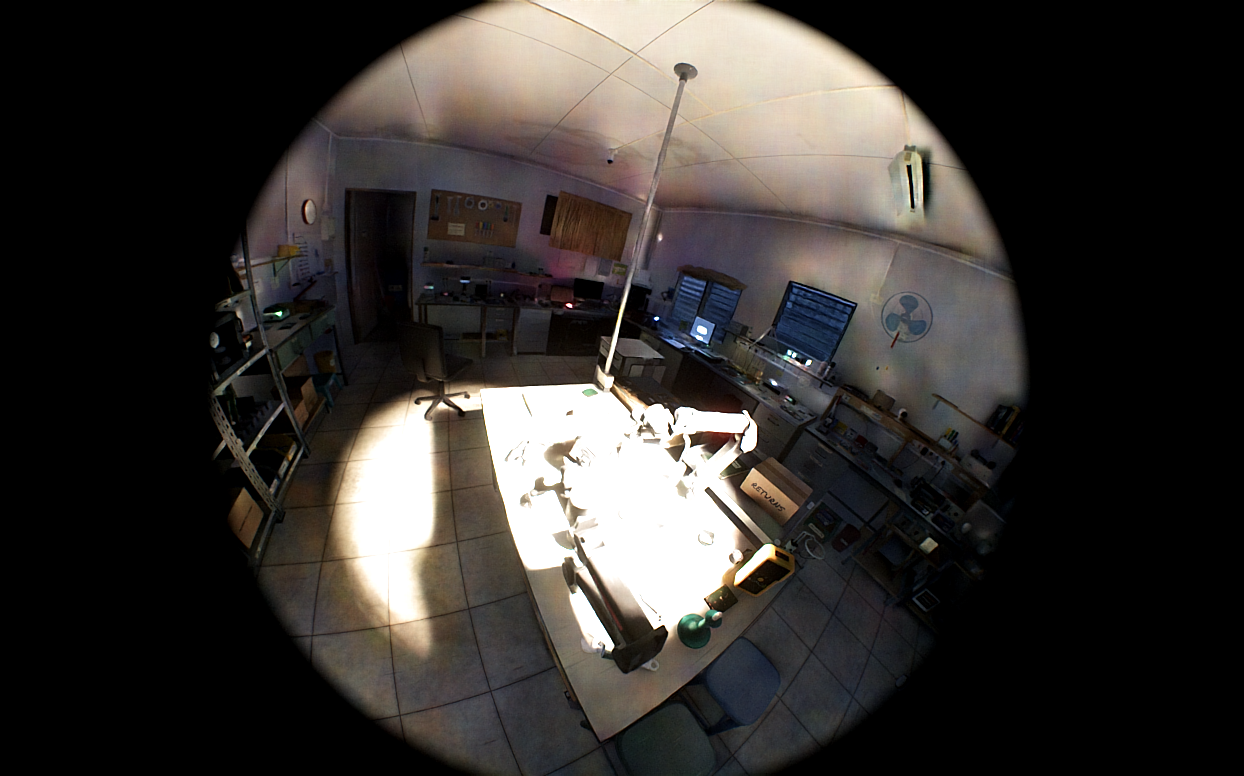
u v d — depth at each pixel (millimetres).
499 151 2434
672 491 1059
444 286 3058
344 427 1602
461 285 3176
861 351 1953
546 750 536
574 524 560
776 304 2662
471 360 2235
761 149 1358
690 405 3555
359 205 2134
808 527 1937
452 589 1018
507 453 1017
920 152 623
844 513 2082
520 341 3500
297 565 723
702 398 3293
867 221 1600
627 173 2699
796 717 679
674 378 3208
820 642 1041
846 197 1438
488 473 1755
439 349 1700
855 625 1118
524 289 3677
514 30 637
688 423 825
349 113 1116
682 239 3752
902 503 1258
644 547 756
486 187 2662
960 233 914
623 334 4695
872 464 1636
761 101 883
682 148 1738
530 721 624
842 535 1695
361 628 677
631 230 3982
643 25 587
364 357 2532
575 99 1279
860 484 1971
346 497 1170
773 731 635
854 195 1350
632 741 437
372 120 1339
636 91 1102
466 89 1130
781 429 2138
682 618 594
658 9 490
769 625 1157
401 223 3933
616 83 1051
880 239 1635
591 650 481
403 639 729
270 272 1088
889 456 1753
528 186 2905
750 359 3023
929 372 1453
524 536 729
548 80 1071
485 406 1245
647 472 1108
